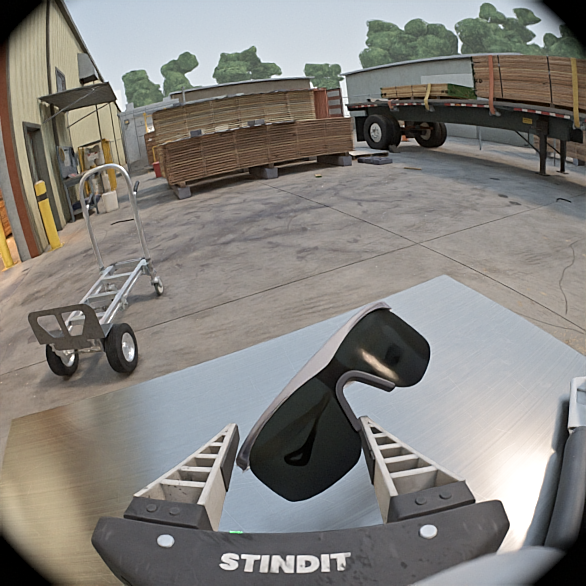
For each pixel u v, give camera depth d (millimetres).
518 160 7141
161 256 3065
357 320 194
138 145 13780
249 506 206
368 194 4203
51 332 1475
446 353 323
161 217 4517
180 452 253
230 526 191
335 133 6189
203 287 2367
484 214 3181
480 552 65
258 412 290
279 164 7703
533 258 2182
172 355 1701
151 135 11347
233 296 2198
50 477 215
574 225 2753
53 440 257
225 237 3285
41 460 231
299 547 79
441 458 218
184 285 2435
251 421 281
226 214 4079
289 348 367
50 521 173
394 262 2370
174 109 6090
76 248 3928
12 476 205
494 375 282
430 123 8672
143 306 2221
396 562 68
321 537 83
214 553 76
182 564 70
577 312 1509
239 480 227
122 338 1529
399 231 2911
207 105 6420
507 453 204
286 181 5557
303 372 171
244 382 327
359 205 3769
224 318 1973
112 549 72
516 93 4332
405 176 5148
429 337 351
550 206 3385
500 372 283
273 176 5962
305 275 2345
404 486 118
